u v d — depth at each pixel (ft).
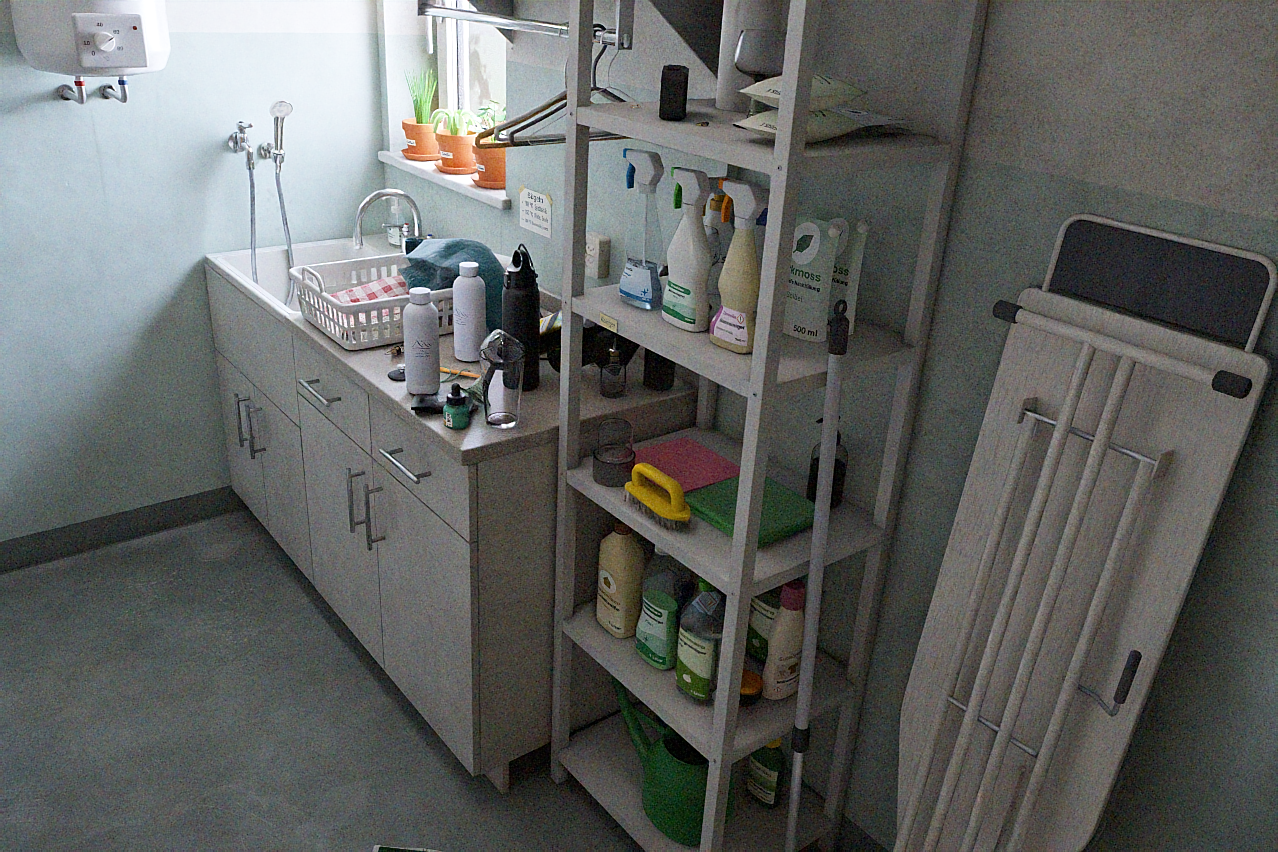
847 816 7.284
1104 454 4.780
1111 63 4.709
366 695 8.668
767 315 4.952
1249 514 4.656
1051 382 5.123
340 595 8.982
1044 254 5.173
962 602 5.644
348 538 8.496
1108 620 5.011
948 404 5.834
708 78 6.792
